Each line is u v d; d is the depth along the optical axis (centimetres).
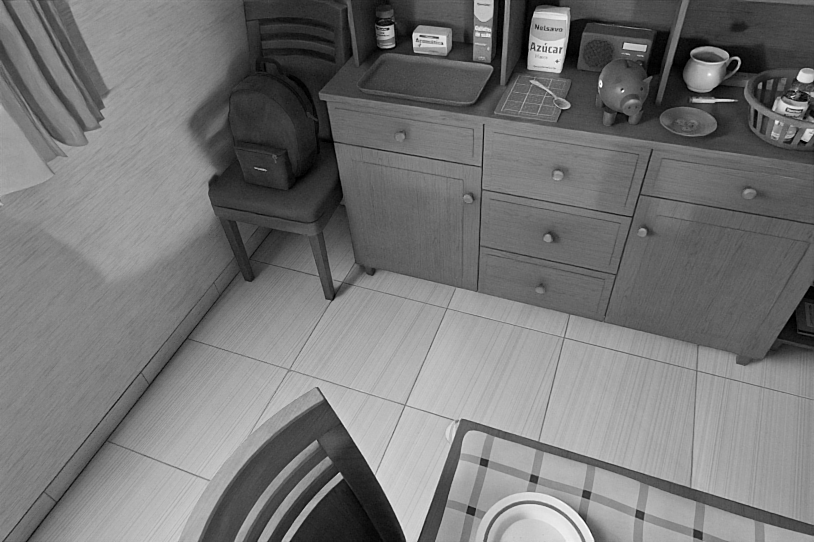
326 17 201.2
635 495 97.9
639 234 169.6
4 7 119.9
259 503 87.8
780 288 168.5
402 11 196.7
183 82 194.2
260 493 85.9
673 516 95.2
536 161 168.6
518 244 193.7
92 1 155.8
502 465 103.1
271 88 187.7
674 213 164.2
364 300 232.8
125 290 189.9
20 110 129.4
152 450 192.4
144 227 191.8
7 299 151.7
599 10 173.9
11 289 152.1
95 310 180.0
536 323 219.4
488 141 170.0
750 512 95.3
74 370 177.4
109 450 193.4
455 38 196.5
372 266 230.5
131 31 169.9
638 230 169.1
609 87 149.6
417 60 186.8
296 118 190.5
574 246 185.6
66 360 173.9
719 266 170.9
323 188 206.2
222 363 215.4
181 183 203.9
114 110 170.3
